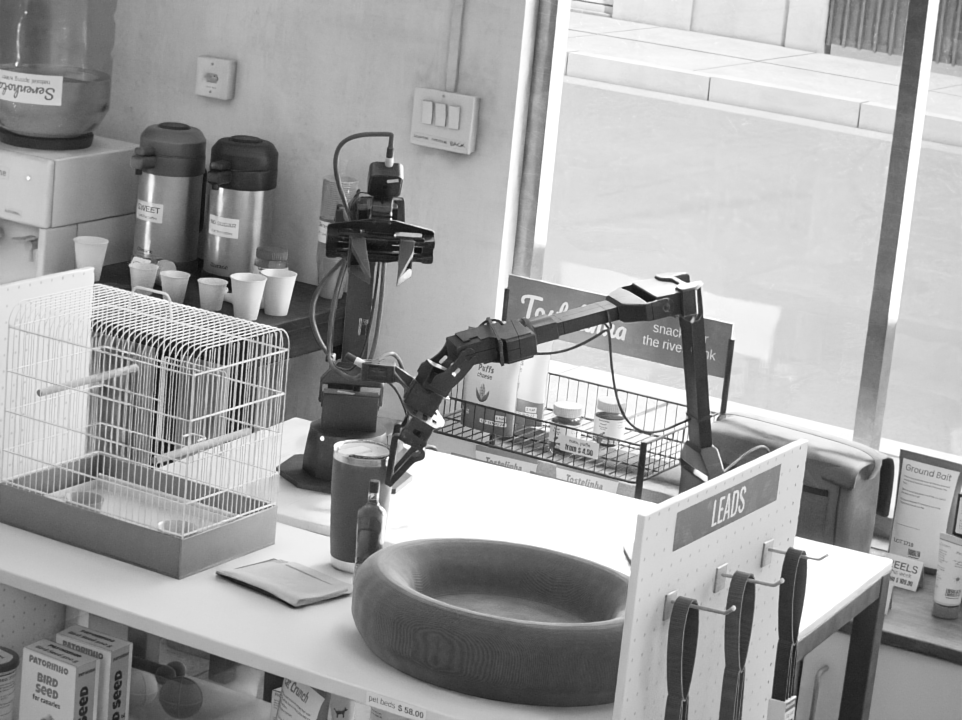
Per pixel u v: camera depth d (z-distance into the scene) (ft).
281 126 17.623
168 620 11.110
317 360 17.783
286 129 17.605
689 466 12.616
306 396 17.882
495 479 13.690
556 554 11.432
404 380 11.881
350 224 11.636
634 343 16.333
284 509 12.827
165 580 11.608
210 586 11.591
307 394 17.875
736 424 15.586
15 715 12.301
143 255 17.524
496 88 16.684
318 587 11.632
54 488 12.483
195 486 12.448
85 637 11.943
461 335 11.866
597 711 10.560
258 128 17.728
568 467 15.495
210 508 12.418
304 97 17.484
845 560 12.882
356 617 10.988
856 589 12.474
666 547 9.968
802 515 15.210
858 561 12.885
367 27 17.127
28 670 11.743
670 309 12.023
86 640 11.910
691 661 10.156
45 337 11.826
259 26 17.585
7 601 12.893
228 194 17.108
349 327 13.256
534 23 16.614
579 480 16.151
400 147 17.144
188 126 17.474
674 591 10.103
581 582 11.288
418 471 13.698
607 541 12.826
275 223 17.782
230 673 16.946
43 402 12.822
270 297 16.628
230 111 17.830
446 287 17.133
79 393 12.509
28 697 11.770
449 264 17.092
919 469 15.299
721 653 10.686
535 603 11.348
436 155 17.007
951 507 15.210
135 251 17.595
